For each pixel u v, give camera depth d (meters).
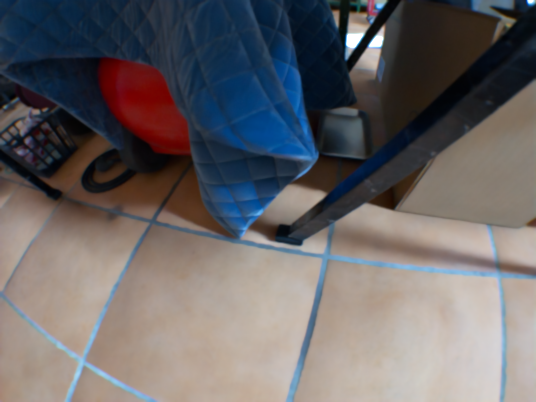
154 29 0.157
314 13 0.281
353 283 0.299
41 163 0.506
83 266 0.331
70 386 0.192
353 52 0.471
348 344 0.245
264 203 0.267
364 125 0.525
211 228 0.373
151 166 0.433
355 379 0.212
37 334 0.239
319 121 0.517
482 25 0.122
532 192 0.235
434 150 0.136
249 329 0.267
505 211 0.289
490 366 0.185
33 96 0.692
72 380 0.199
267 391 0.210
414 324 0.250
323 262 0.326
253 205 0.274
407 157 0.148
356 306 0.277
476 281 0.273
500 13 0.228
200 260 0.337
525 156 0.195
